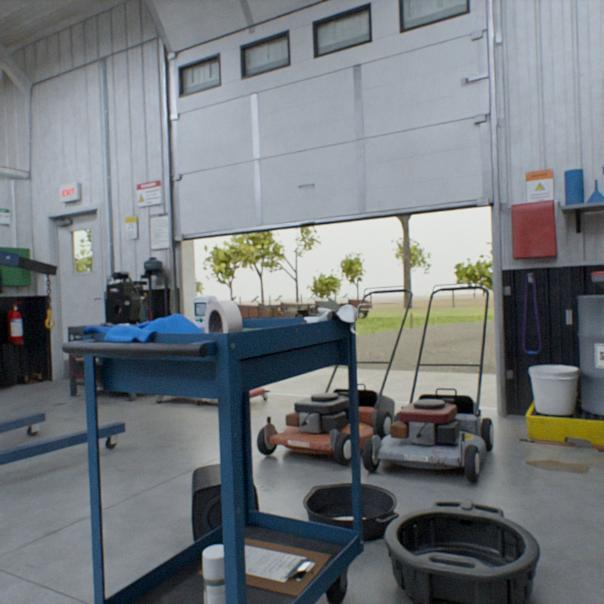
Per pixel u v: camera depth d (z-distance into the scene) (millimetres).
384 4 4150
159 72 5444
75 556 1914
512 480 2507
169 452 3192
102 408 4628
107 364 1269
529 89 3713
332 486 2275
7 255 3139
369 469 2649
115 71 5771
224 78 4949
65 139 6222
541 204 3593
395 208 4156
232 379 1054
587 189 3556
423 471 2679
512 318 3801
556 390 3133
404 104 4092
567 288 3635
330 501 2257
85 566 1838
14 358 6340
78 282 6310
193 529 1891
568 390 3130
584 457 2805
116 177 5786
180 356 1022
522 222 3645
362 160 4280
